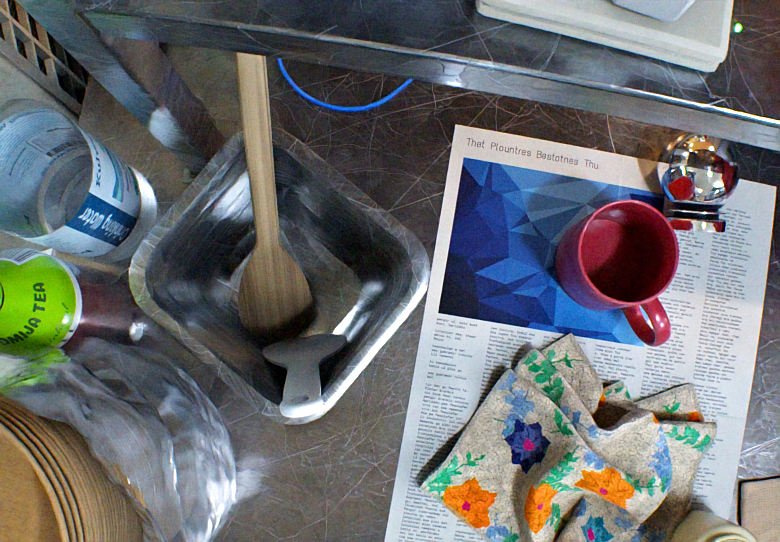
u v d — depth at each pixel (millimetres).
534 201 816
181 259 717
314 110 823
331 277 810
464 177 818
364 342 659
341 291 809
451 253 812
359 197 665
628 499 736
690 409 797
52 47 1005
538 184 817
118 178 678
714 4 365
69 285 635
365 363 655
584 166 819
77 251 700
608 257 808
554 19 369
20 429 442
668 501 786
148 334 806
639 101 394
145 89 527
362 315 801
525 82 398
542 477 750
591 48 388
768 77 387
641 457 748
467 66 392
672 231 716
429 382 803
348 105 823
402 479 795
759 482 787
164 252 681
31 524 468
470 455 783
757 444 798
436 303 808
